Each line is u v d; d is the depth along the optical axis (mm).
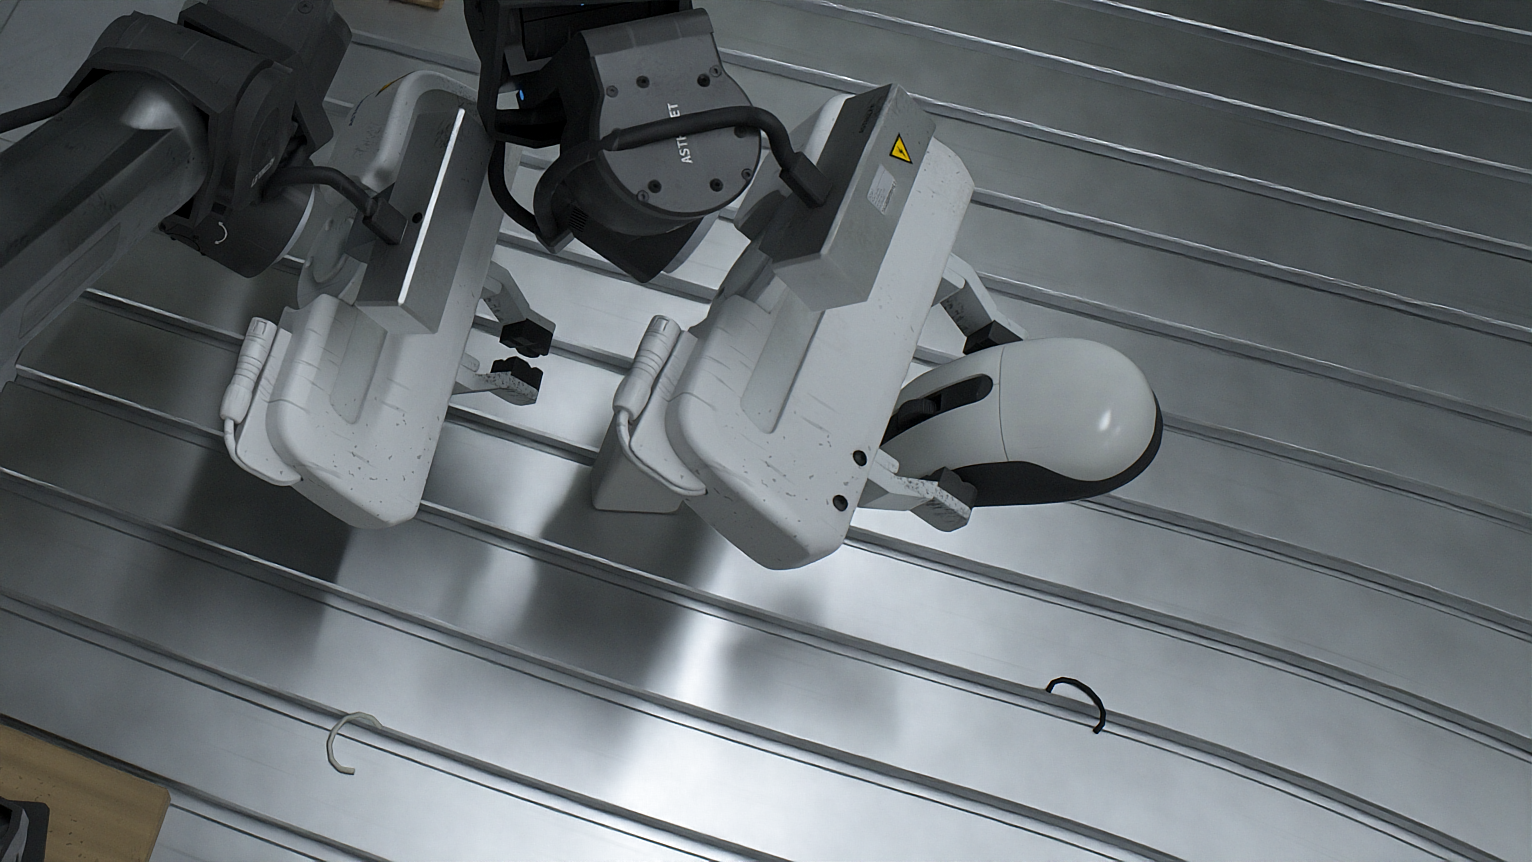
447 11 967
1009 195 866
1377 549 731
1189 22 933
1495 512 747
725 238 859
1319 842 659
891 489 563
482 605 744
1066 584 731
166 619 748
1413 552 730
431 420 644
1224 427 774
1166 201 857
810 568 746
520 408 805
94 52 576
